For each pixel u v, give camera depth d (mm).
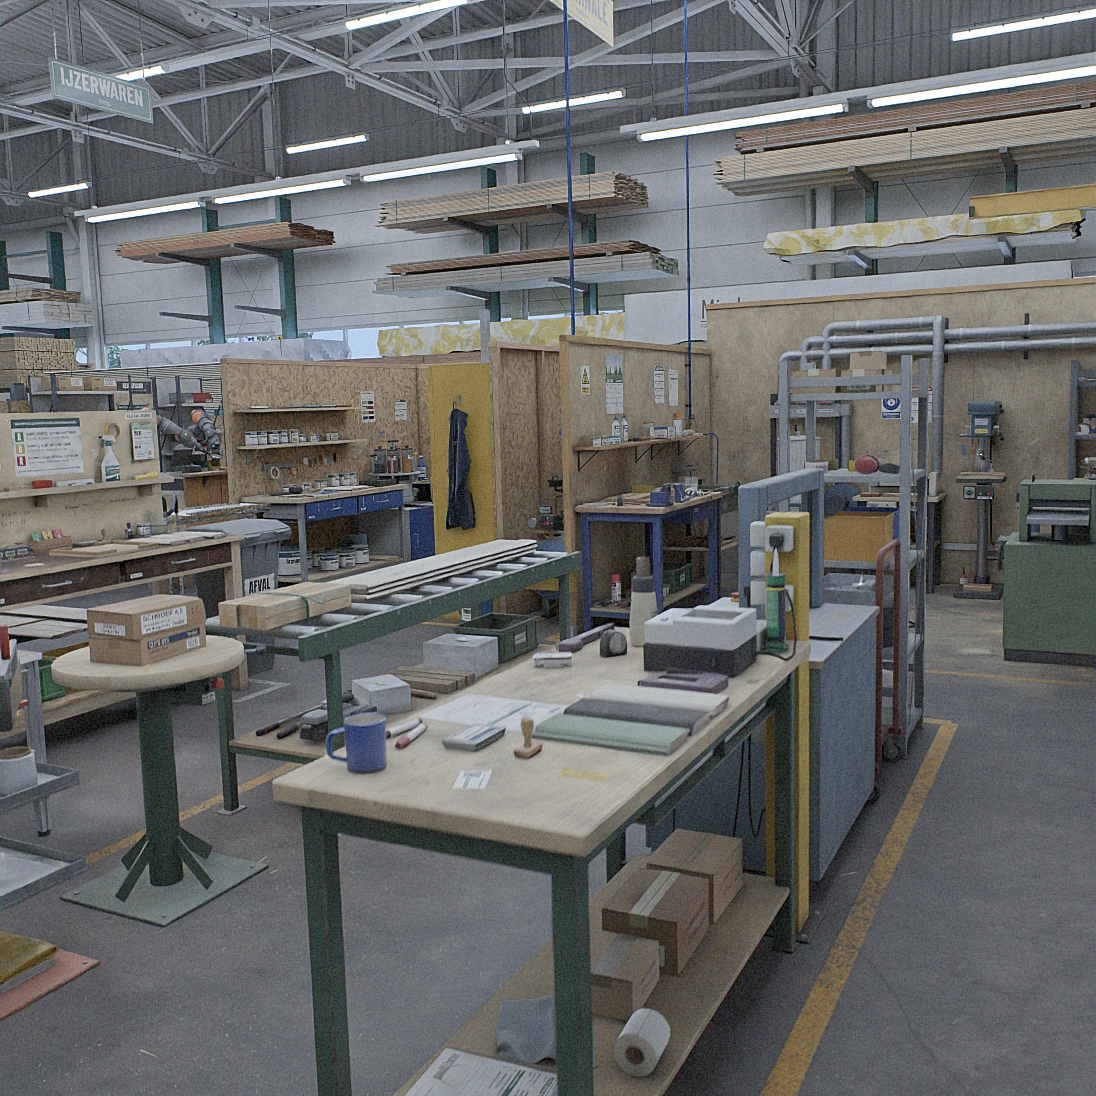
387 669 6620
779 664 2786
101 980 3052
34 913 3479
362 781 1995
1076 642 6210
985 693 5716
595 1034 2382
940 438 8716
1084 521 5980
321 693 6099
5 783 2928
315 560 9467
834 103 7171
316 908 2049
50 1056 2695
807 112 7262
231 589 6135
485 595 4935
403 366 10935
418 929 3299
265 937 3276
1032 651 6333
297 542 9579
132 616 3384
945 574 9037
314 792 1969
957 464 8889
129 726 5555
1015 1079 2497
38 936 3323
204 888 3600
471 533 7913
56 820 4281
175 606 3532
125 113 10702
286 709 5790
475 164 8475
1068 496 6264
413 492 10436
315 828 2025
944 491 8961
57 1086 2573
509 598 7962
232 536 6071
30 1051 2719
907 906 3358
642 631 3013
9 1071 2638
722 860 2937
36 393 10558
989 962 3014
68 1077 2607
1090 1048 2607
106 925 3383
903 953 3075
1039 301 8466
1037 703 5505
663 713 2296
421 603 4470
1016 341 8432
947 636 7088
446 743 2173
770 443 9452
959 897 3408
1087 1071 2519
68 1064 2659
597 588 7707
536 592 7870
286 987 2987
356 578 4619
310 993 2953
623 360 7996
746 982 2946
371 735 2028
